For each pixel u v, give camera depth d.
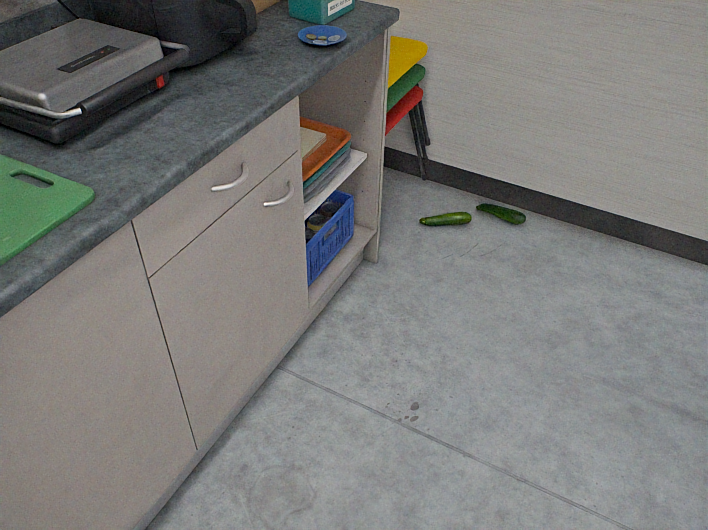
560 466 1.623
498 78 2.198
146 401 1.218
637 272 2.196
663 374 1.856
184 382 1.321
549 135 2.232
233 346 1.464
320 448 1.652
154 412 1.257
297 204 1.514
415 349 1.914
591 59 2.006
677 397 1.794
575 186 2.301
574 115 2.143
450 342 1.938
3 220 0.906
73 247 0.889
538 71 2.114
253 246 1.391
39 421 0.974
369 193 2.001
